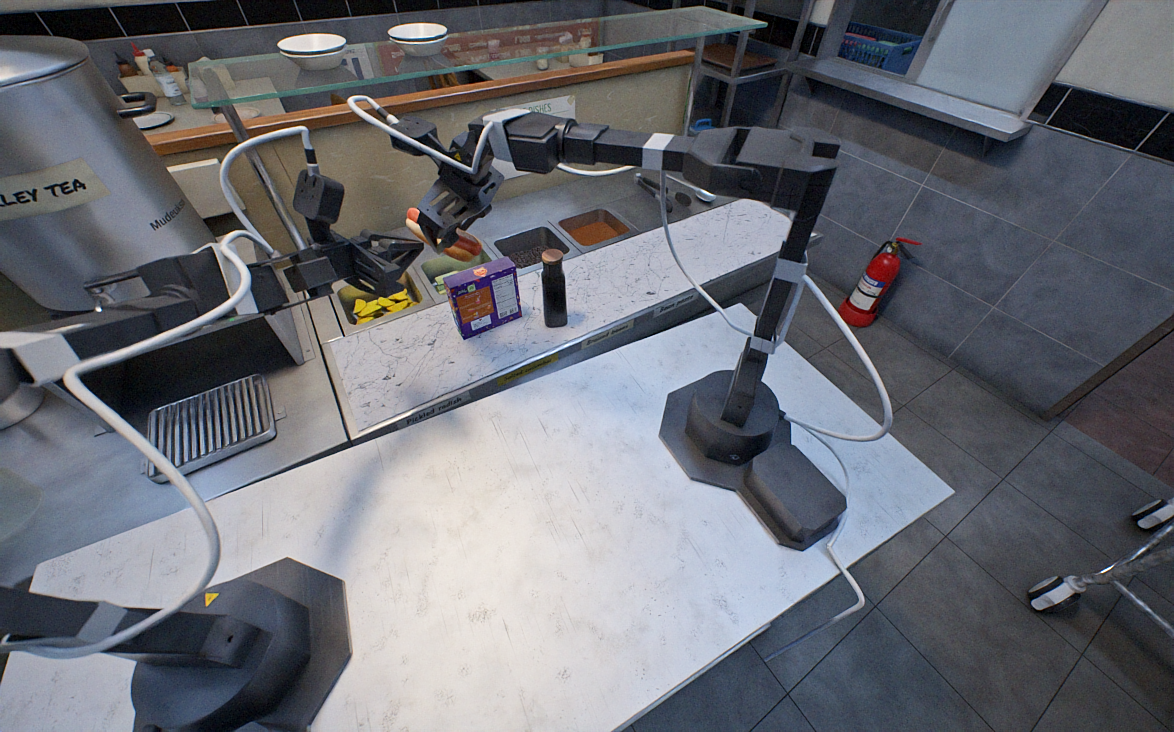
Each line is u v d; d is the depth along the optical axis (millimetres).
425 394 779
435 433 705
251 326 918
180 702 407
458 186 576
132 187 598
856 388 1950
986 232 1776
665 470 668
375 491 637
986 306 1873
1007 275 1772
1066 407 1771
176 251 664
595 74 1174
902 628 1320
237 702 417
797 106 2231
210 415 738
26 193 522
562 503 630
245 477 690
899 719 1175
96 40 2026
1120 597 1391
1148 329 1502
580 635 520
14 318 857
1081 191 1511
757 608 543
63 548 613
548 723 465
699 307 1161
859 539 603
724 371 698
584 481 654
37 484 675
